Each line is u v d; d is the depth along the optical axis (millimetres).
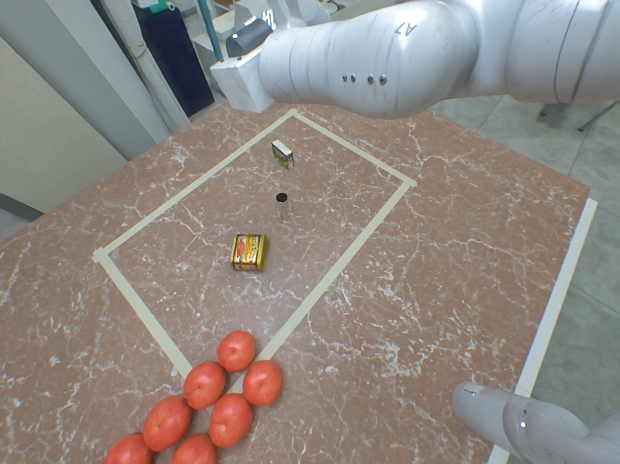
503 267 631
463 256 646
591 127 2142
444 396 499
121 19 797
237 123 906
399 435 469
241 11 1190
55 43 769
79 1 755
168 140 865
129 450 411
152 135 1186
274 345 546
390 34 139
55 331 563
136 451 415
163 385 511
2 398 502
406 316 574
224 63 283
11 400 500
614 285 1470
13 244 672
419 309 582
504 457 455
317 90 222
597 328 1355
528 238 670
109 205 732
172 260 646
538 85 119
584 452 253
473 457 453
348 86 184
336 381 513
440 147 840
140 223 701
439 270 628
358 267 633
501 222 695
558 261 637
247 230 688
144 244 669
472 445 462
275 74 244
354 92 181
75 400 500
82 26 791
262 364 476
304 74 219
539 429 306
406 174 783
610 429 256
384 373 519
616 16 91
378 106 168
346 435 470
